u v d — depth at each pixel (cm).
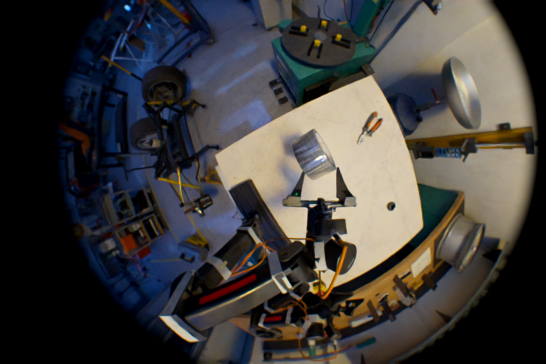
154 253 121.3
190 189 131.9
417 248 44.1
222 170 51.0
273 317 20.2
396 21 48.5
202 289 10.9
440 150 53.7
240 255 24.0
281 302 27.6
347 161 51.1
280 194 50.5
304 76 75.3
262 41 142.5
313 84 93.4
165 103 80.5
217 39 144.1
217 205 131.2
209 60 141.7
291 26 66.5
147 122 82.8
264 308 25.3
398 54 63.0
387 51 70.4
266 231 46.3
